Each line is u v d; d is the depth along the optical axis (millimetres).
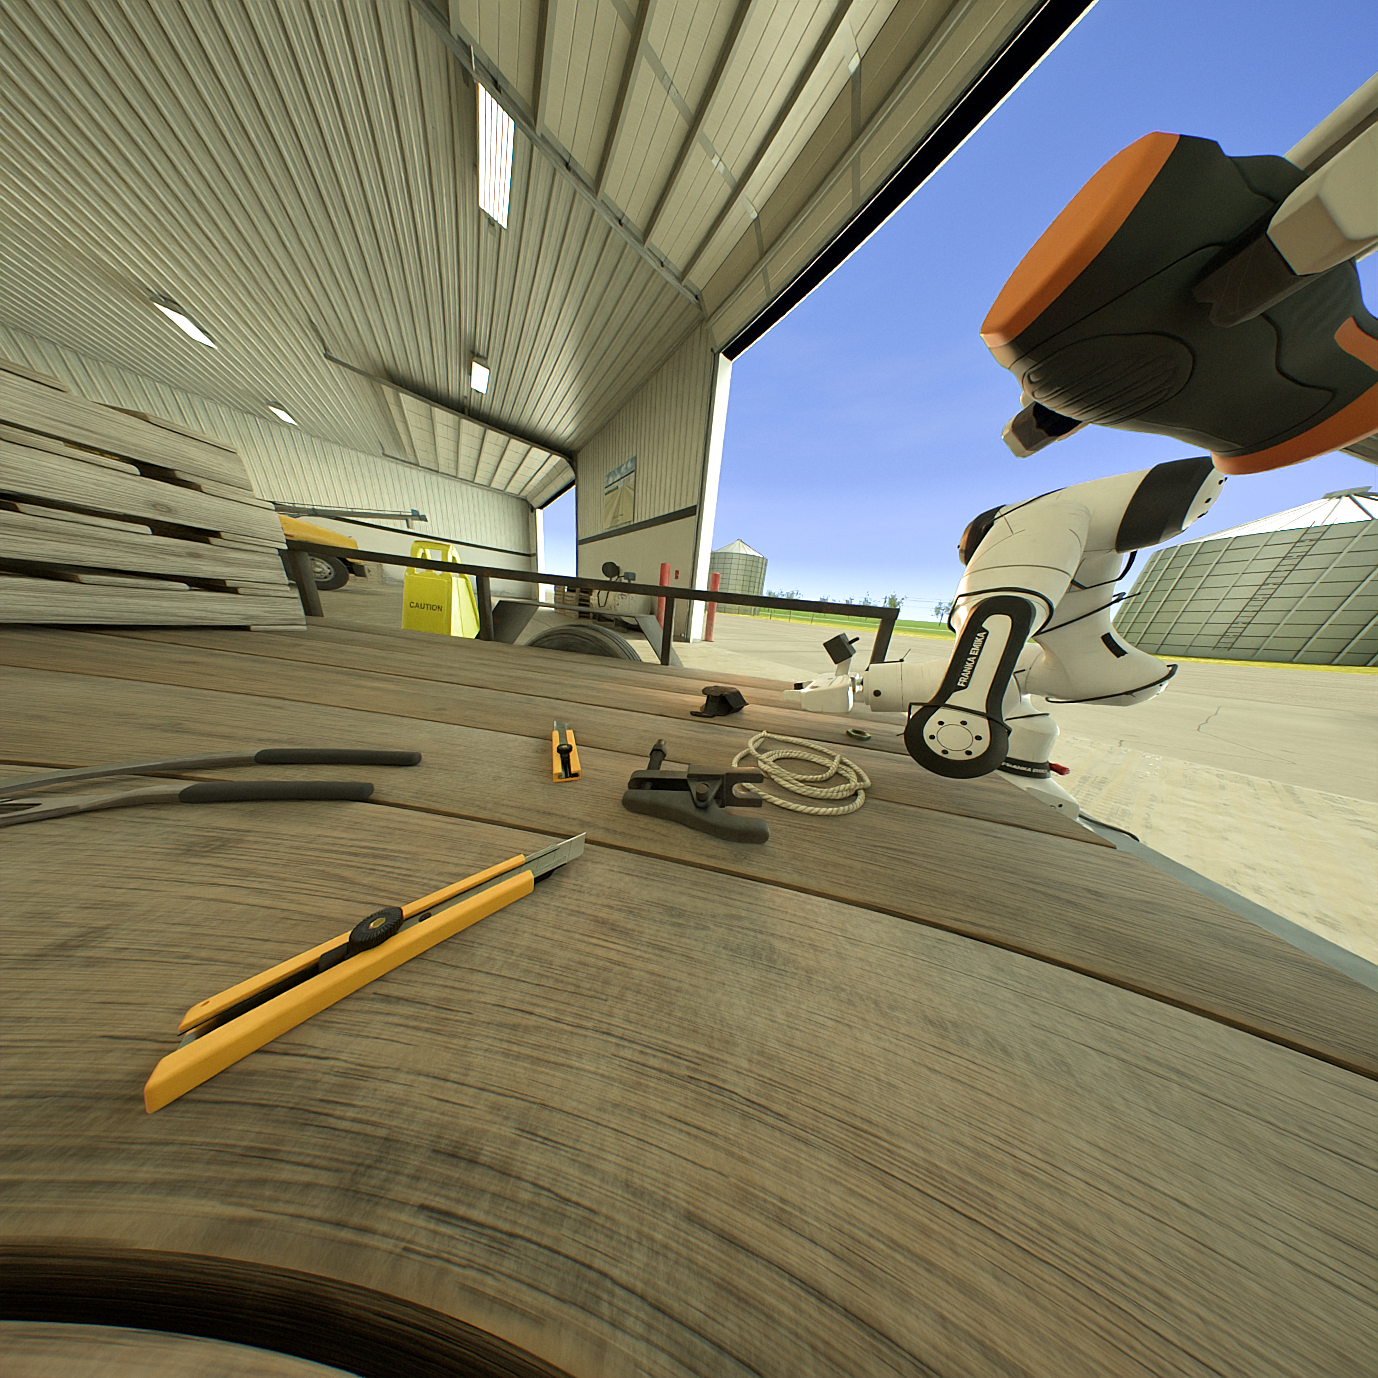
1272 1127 217
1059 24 3066
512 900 256
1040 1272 157
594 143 4017
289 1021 190
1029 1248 161
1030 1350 145
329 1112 169
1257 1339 162
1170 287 97
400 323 7313
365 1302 141
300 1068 181
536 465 12636
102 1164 165
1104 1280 160
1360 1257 188
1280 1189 198
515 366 7789
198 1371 134
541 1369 132
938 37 3169
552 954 226
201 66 4775
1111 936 307
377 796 368
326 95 4584
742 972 227
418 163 4840
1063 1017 238
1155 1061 229
